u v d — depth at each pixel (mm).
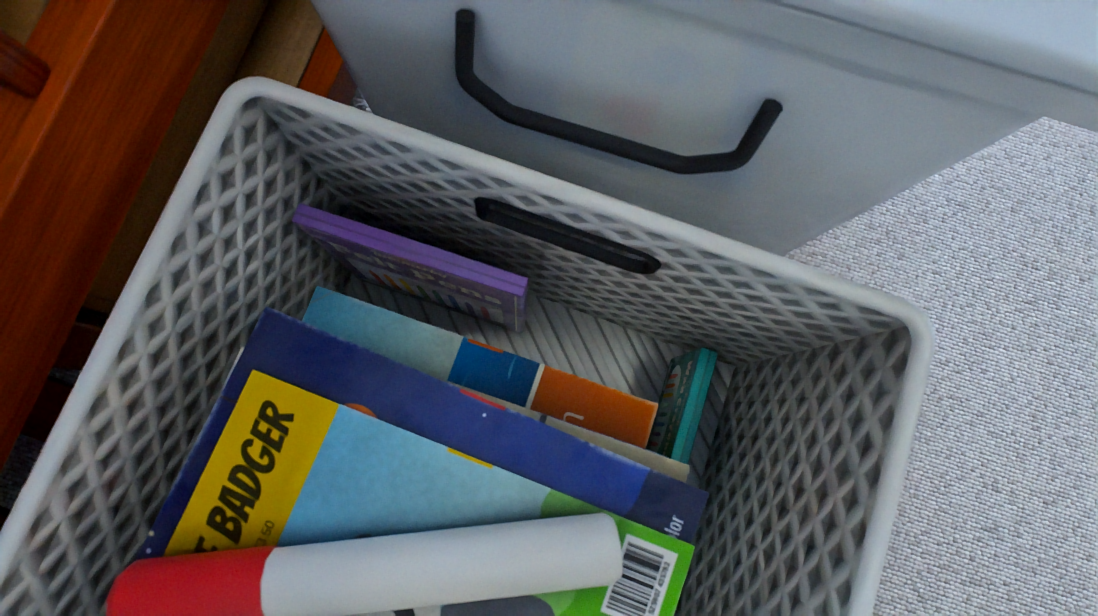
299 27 523
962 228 587
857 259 578
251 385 329
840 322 335
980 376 560
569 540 288
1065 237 587
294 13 525
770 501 384
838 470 320
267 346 336
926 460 545
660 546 319
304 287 465
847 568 283
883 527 273
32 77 261
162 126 334
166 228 291
